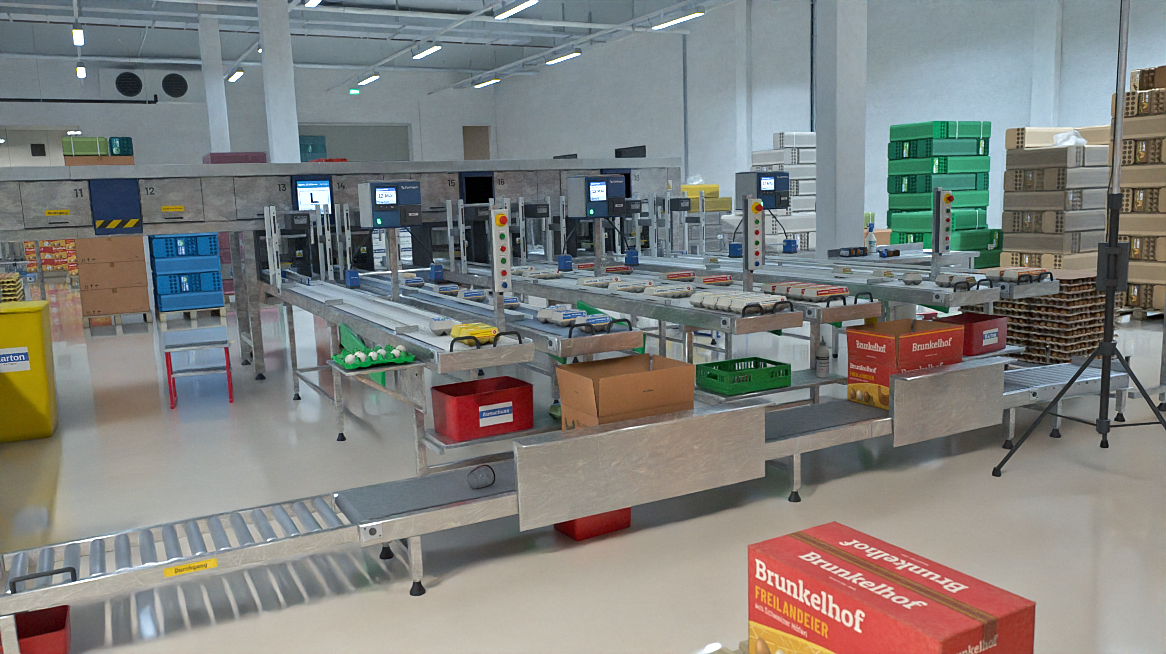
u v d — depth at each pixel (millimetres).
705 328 4485
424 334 4077
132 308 11531
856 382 4670
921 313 7794
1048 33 12614
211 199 7172
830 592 2131
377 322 4543
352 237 8241
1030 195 10160
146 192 6938
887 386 4486
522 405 3997
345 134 28106
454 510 3326
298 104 27095
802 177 13545
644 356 4113
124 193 6838
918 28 14711
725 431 3871
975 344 5350
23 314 5652
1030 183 10133
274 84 11846
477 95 29727
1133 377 4185
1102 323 6186
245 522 3365
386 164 7778
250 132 26550
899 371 4427
